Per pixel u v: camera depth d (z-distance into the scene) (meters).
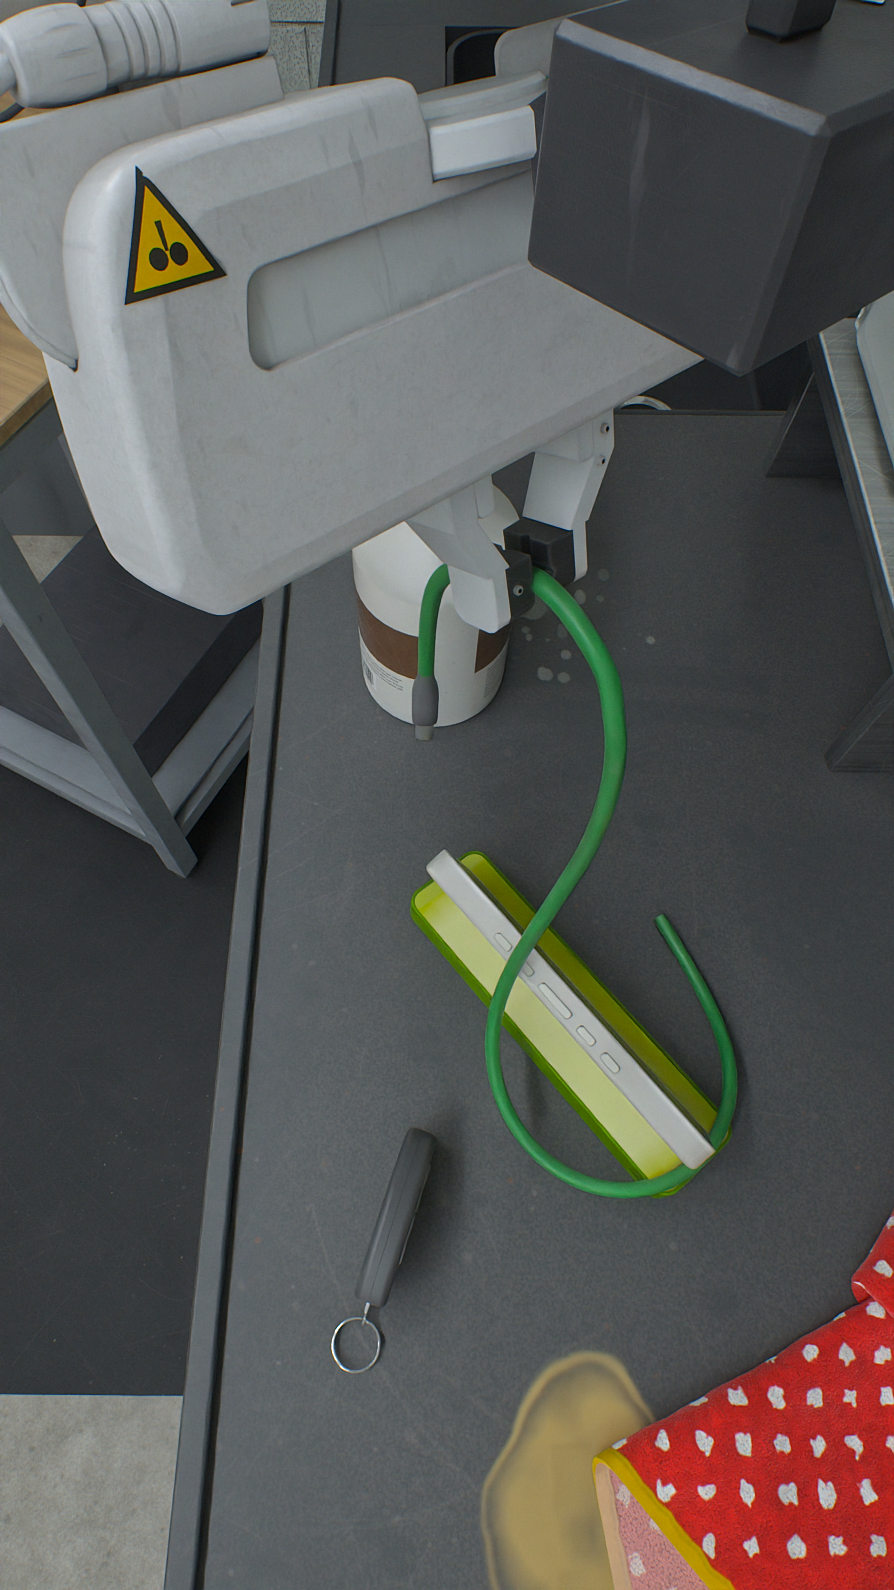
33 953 1.362
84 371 0.151
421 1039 0.423
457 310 0.177
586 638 0.237
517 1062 0.418
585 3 0.833
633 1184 0.375
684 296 0.130
